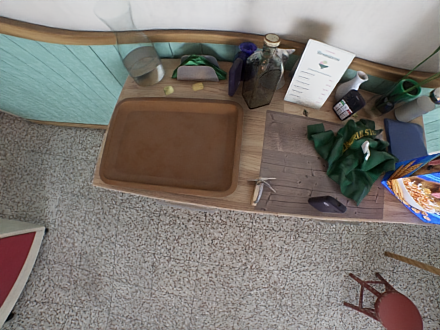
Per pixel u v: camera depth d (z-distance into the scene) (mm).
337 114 516
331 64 376
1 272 960
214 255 1233
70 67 613
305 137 506
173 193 474
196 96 528
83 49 515
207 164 486
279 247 1247
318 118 519
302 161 492
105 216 1271
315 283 1187
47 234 1225
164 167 484
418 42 370
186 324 1116
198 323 1119
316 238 1258
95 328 1094
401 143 498
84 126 1371
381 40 377
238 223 1279
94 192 1305
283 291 1179
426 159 365
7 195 1283
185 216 1284
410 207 455
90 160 1355
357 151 476
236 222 1280
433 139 774
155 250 1232
